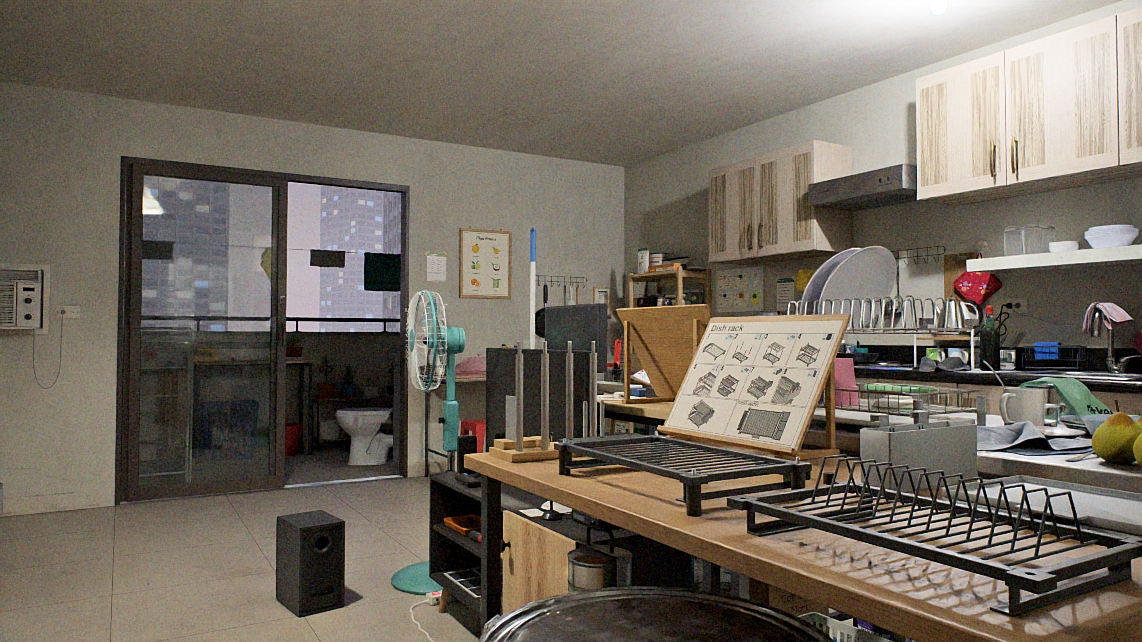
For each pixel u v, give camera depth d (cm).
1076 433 159.4
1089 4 329.8
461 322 570.1
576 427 232.1
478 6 332.5
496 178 587.5
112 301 456.6
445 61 399.3
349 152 530.6
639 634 92.5
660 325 230.9
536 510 224.6
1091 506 106.6
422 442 552.6
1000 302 369.1
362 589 305.1
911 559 87.4
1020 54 330.9
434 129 531.2
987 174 342.8
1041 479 122.2
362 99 463.8
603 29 357.4
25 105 437.1
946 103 360.4
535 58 394.9
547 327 299.1
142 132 466.6
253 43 375.0
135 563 339.4
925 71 405.6
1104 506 106.6
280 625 267.1
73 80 429.8
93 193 452.9
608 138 554.9
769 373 169.4
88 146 452.2
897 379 354.2
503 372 276.9
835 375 181.4
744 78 425.2
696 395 185.2
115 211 458.5
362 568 332.5
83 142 451.0
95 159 453.9
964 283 381.4
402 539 379.9
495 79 427.3
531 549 209.5
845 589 77.6
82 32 361.6
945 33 361.6
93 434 450.2
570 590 152.2
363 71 414.6
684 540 99.8
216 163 487.3
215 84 436.4
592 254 630.5
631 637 91.6
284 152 508.6
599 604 102.8
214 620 271.7
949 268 390.2
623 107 479.5
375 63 402.4
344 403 702.1
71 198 447.3
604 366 267.7
